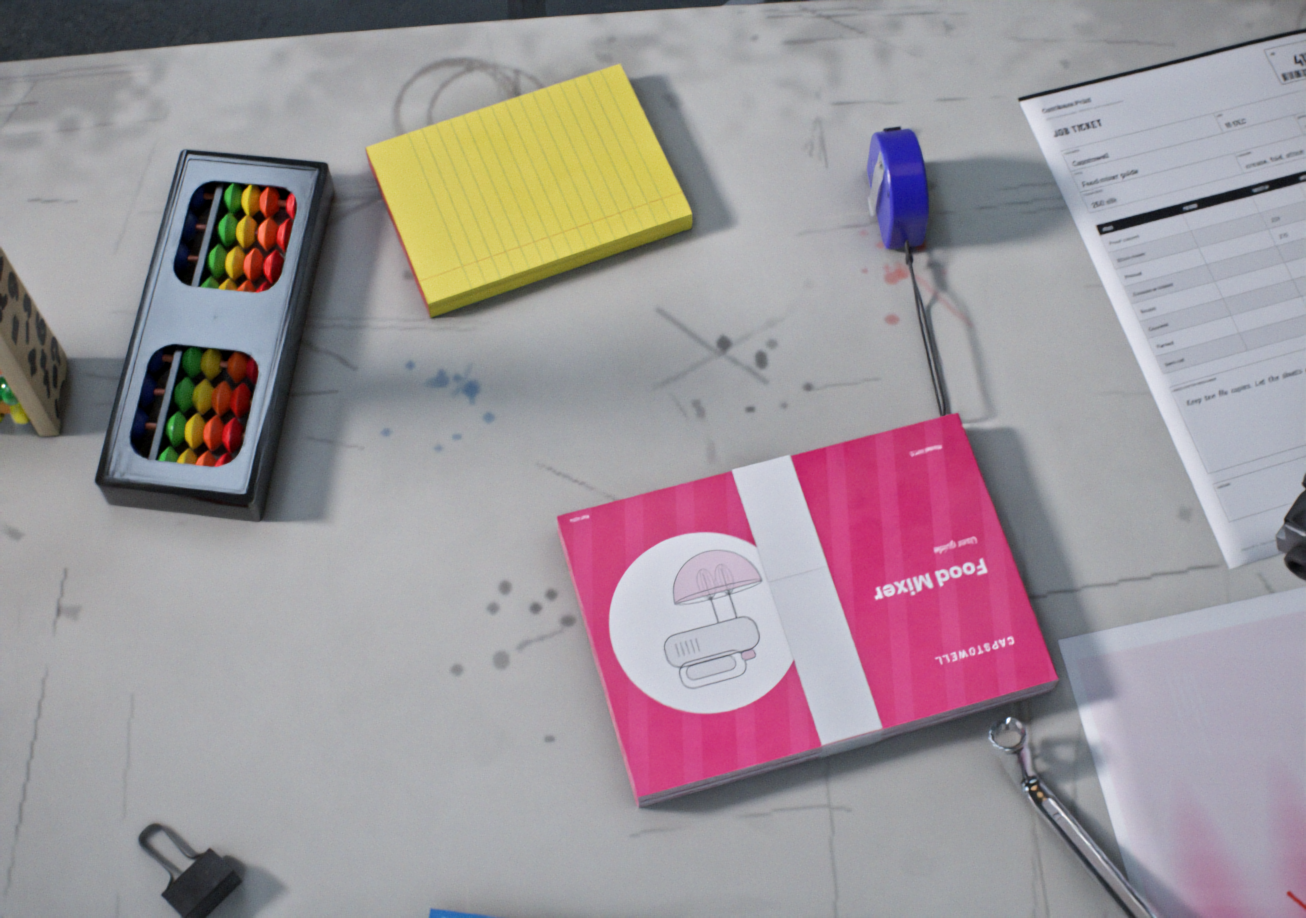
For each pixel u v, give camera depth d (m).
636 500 0.998
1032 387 1.048
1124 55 1.138
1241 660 0.985
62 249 1.078
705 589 0.979
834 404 1.042
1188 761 0.963
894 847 0.945
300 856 0.941
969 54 1.137
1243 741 0.967
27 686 0.974
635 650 0.965
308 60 1.131
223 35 2.178
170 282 1.043
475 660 0.983
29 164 1.101
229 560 1.003
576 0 2.200
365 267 1.074
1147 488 1.024
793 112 1.118
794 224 1.088
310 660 0.982
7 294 0.943
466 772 0.959
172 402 1.023
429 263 1.058
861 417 1.040
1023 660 0.964
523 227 1.067
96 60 1.131
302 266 1.047
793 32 1.142
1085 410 1.042
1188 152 1.110
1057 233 1.087
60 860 0.938
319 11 2.192
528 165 1.084
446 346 1.055
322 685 0.976
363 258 1.077
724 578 0.981
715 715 0.952
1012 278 1.075
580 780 0.958
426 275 1.055
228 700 0.973
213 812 0.949
